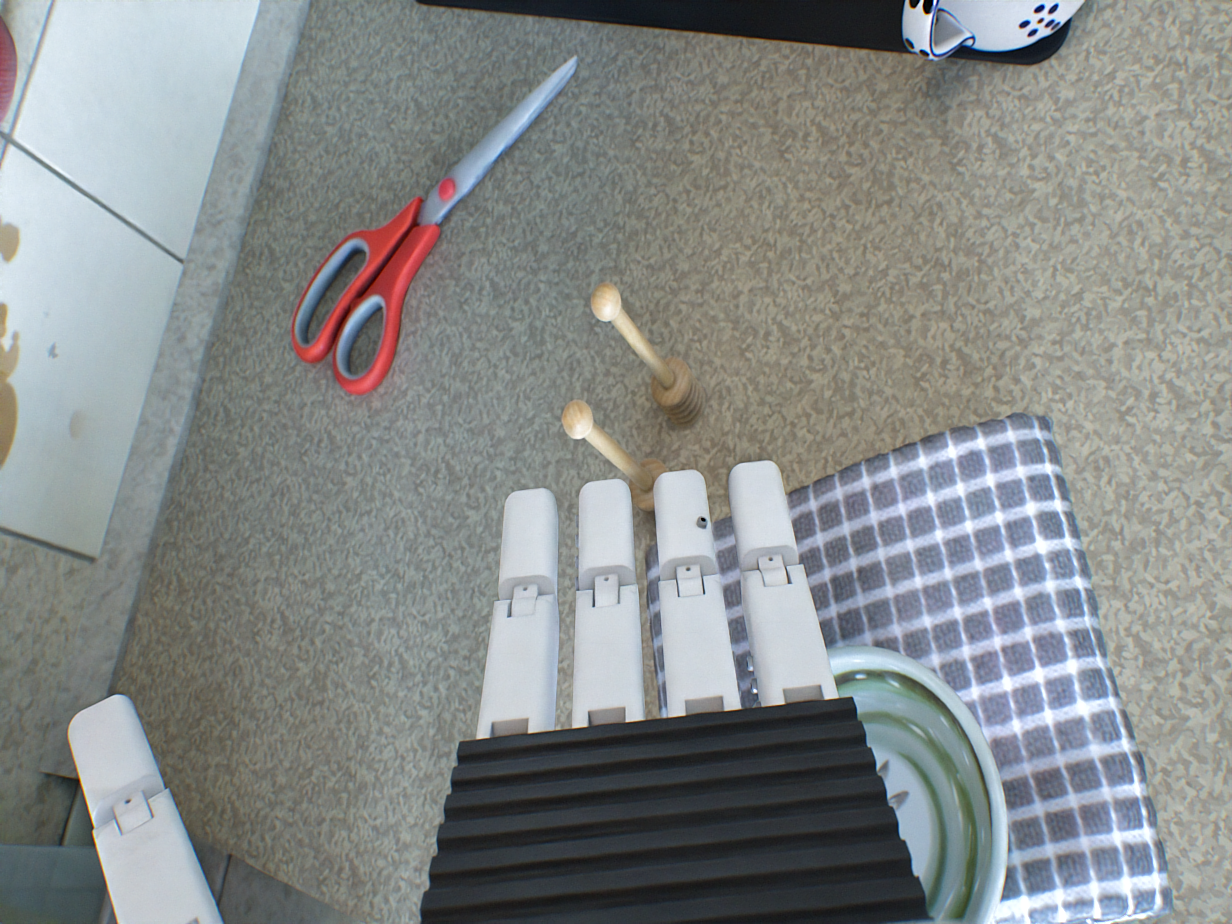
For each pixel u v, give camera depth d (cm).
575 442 52.5
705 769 16.9
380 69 63.9
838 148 50.3
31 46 52.7
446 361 56.8
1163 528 41.0
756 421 48.8
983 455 37.7
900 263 47.8
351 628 55.3
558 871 15.4
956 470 37.9
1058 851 33.5
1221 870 37.7
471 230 58.2
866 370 47.3
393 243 59.0
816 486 40.3
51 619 57.9
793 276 49.8
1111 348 43.3
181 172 62.0
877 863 14.5
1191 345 42.1
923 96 49.2
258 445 60.9
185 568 61.0
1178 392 41.9
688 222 52.7
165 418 62.3
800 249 49.9
